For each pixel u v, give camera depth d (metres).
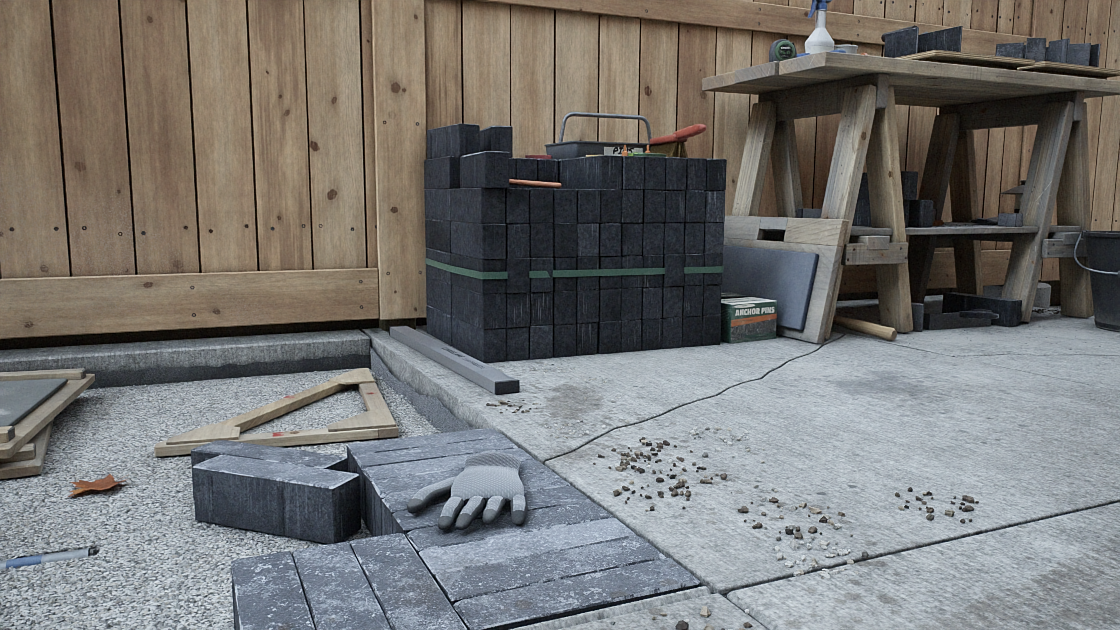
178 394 1.945
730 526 0.969
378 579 0.826
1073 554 0.894
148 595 0.965
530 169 2.151
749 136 2.634
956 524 0.979
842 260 2.224
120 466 1.425
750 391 1.654
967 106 2.876
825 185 2.912
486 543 0.914
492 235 1.876
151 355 2.048
